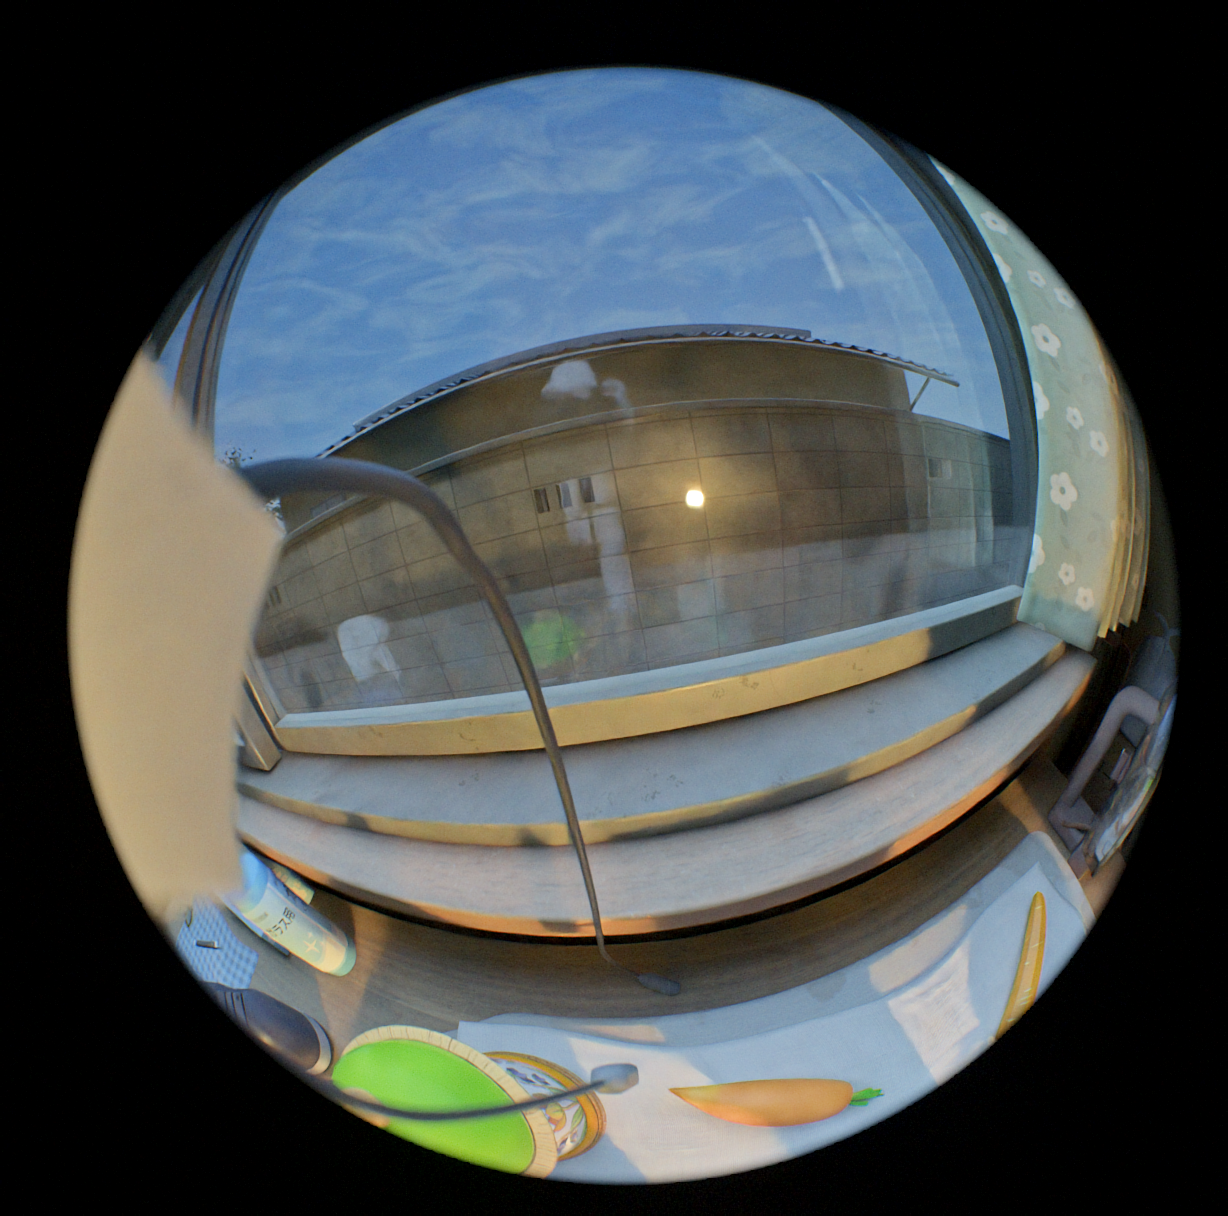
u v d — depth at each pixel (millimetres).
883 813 125
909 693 175
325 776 189
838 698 194
